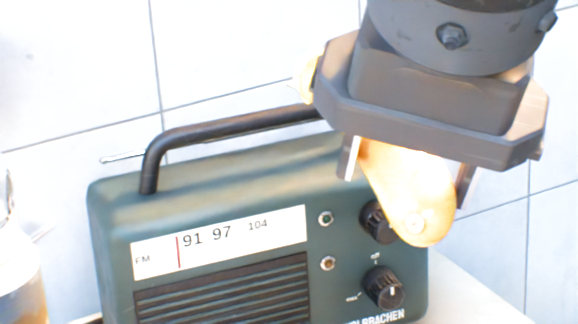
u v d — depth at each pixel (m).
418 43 0.564
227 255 0.900
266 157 0.950
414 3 0.549
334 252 0.933
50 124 1.018
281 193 0.902
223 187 0.909
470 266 1.310
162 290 0.891
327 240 0.926
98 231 0.901
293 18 1.093
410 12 0.555
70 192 1.050
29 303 0.690
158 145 0.893
